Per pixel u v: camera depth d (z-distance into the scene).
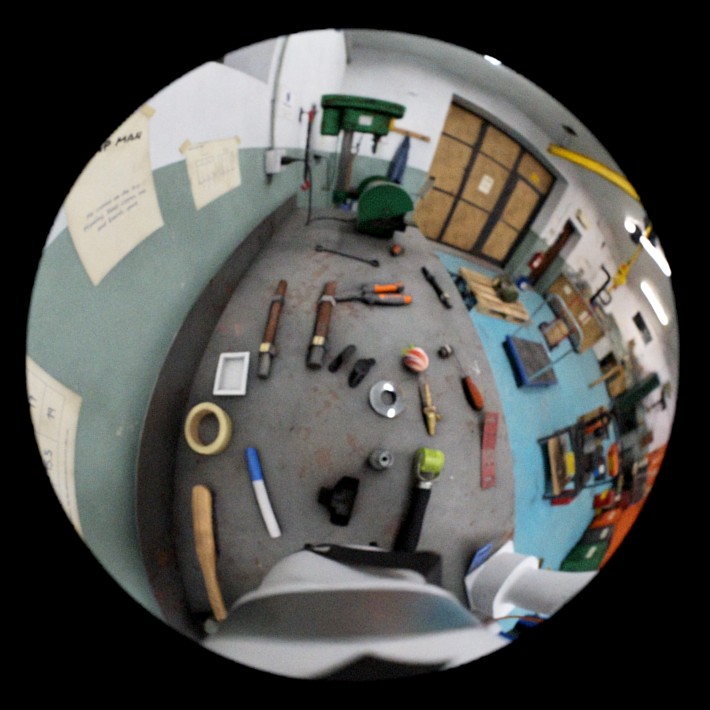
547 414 1.360
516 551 0.605
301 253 0.509
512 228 2.306
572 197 0.933
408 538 0.177
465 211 2.305
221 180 0.230
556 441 1.048
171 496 0.154
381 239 0.637
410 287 0.490
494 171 1.508
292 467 0.235
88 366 0.067
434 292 0.500
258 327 0.350
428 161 1.494
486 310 1.912
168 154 0.073
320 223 0.656
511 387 1.466
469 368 0.376
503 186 1.677
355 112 0.467
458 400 0.330
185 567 0.088
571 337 2.333
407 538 0.177
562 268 2.301
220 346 0.315
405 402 0.305
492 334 1.812
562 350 2.120
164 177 0.097
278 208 0.540
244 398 0.275
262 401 0.279
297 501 0.210
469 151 1.361
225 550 0.139
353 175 1.775
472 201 2.111
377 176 0.571
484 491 0.238
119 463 0.091
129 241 0.096
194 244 0.239
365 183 0.602
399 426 0.291
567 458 0.769
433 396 0.328
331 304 0.378
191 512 0.157
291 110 0.293
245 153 0.251
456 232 2.696
